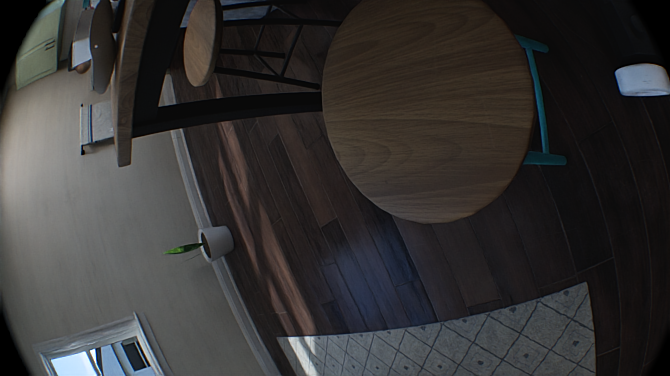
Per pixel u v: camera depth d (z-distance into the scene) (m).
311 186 1.312
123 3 0.271
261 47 1.359
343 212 1.207
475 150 0.322
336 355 1.494
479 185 0.327
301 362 1.824
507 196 0.732
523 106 0.265
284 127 1.358
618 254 0.500
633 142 0.423
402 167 0.402
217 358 2.003
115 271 1.796
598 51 0.428
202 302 2.122
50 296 1.329
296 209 1.431
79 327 1.423
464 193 0.343
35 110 1.545
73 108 1.878
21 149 1.385
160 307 1.914
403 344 1.123
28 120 1.470
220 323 2.136
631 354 0.421
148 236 2.056
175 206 2.273
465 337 0.905
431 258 0.957
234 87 1.627
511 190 0.720
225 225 2.145
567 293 0.626
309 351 1.696
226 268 2.321
